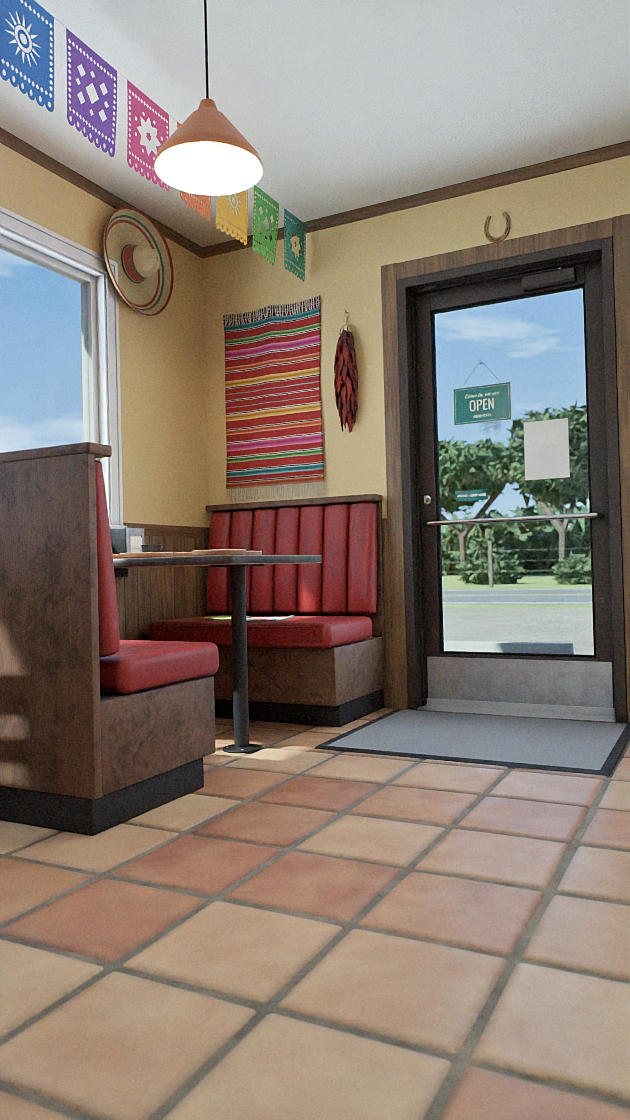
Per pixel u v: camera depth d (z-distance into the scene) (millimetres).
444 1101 1043
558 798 2353
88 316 3711
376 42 2734
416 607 3888
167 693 2392
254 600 4101
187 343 4288
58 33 2648
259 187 3753
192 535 4270
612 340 3441
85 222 3619
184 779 2473
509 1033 1183
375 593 3848
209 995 1318
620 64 2890
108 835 2119
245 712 3078
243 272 4317
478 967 1378
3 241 3257
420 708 3856
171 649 2450
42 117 3133
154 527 3985
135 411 3891
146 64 2822
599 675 3566
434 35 2706
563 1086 1067
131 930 1555
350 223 4025
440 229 3808
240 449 4313
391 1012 1247
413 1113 1018
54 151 3387
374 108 3128
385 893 1710
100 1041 1188
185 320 4278
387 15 2602
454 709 3798
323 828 2146
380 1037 1189
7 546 2252
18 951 1479
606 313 3453
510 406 3742
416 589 3896
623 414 3425
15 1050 1172
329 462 4078
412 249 3872
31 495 2210
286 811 2289
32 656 2207
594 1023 1203
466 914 1587
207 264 4425
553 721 3448
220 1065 1125
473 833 2063
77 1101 1055
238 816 2256
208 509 4293
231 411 4335
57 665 2164
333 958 1424
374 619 3916
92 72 2859
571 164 3525
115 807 2193
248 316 4291
